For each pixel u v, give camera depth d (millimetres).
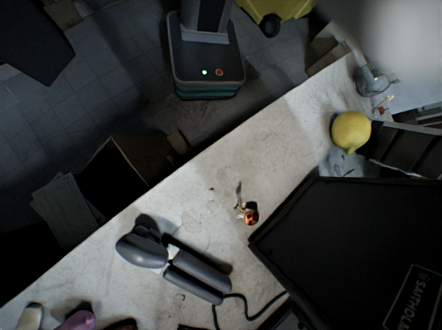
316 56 1406
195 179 218
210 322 216
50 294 151
